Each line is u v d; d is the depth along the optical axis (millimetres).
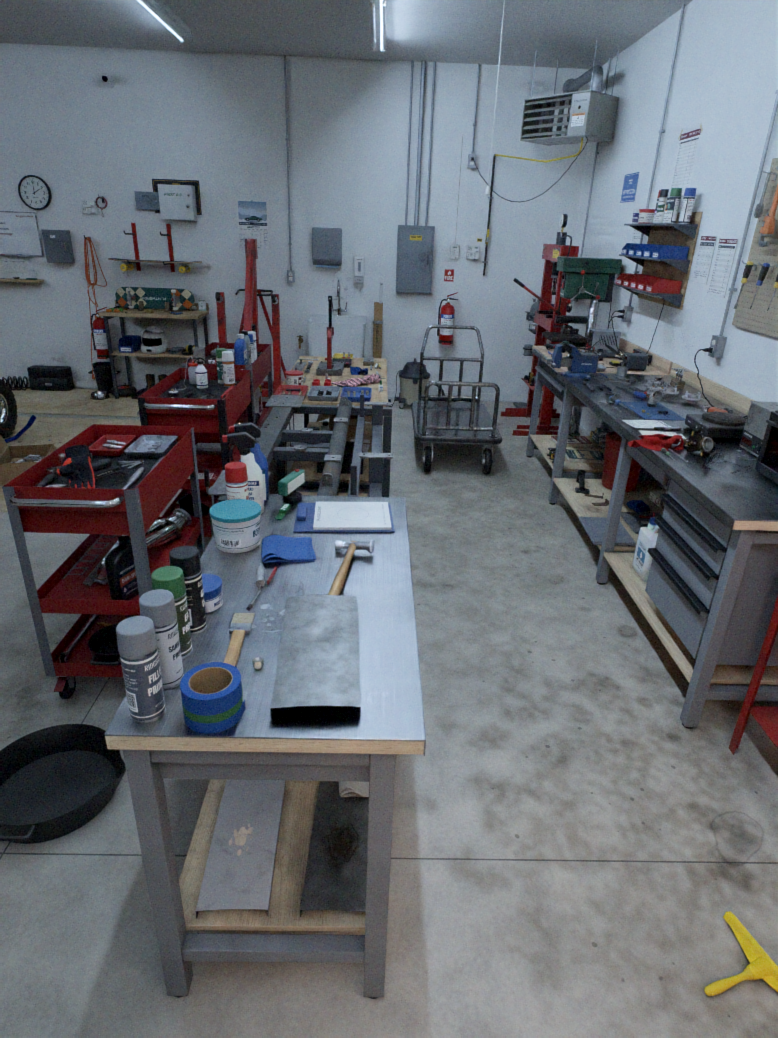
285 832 1765
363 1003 1566
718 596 2255
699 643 2383
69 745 2260
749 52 3402
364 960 1509
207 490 3022
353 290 6605
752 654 2392
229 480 1906
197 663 1369
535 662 2829
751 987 1631
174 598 1315
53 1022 1507
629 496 4119
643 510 3891
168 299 6469
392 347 6849
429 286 6510
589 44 5078
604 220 5556
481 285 6601
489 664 2804
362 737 1189
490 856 1946
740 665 2527
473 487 4717
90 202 6209
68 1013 1525
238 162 6115
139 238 6378
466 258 6462
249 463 1997
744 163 3422
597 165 5775
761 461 2428
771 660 2404
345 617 1493
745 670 2499
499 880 1875
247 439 1972
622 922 1773
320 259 6359
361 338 6219
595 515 3823
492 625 3081
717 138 3706
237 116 5960
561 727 2463
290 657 1348
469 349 6867
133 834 1972
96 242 6388
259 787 1862
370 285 6587
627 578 3136
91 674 2433
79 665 2415
